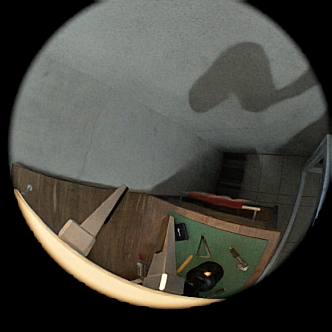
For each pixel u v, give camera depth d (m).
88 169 0.513
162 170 0.802
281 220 0.803
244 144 0.962
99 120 0.543
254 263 0.284
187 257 0.450
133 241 0.634
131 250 0.620
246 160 1.199
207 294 0.318
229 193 1.219
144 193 0.705
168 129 0.827
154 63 0.385
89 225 0.050
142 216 0.682
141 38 0.286
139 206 0.671
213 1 0.150
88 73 0.465
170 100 0.606
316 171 0.621
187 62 0.355
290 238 0.672
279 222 0.809
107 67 0.424
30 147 0.332
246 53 0.258
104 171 0.565
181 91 0.517
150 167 0.743
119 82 0.521
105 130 0.566
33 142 0.341
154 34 0.270
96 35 0.268
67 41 0.270
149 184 0.739
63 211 0.404
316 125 0.386
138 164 0.690
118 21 0.227
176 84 0.478
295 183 0.819
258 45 0.218
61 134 0.429
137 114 0.677
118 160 0.613
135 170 0.678
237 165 1.247
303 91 0.274
